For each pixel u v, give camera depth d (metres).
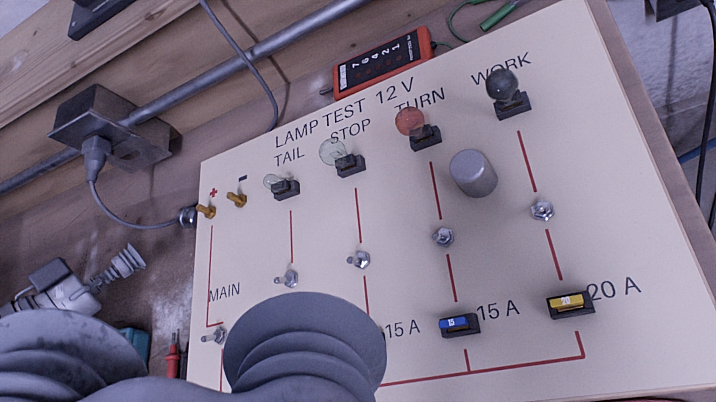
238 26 0.540
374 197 0.432
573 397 0.302
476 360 0.338
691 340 0.282
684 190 0.356
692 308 0.287
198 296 0.502
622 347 0.298
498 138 0.389
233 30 0.545
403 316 0.378
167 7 0.483
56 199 0.838
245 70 0.603
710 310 0.282
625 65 0.411
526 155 0.372
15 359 0.085
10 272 0.830
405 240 0.400
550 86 0.382
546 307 0.327
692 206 0.350
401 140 0.439
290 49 0.578
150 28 0.505
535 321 0.328
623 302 0.306
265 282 0.462
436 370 0.350
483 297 0.351
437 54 0.519
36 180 0.793
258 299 0.459
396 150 0.437
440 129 0.421
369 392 0.084
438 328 0.360
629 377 0.291
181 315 0.581
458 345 0.348
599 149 0.346
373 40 0.576
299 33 0.516
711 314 0.282
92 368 0.091
